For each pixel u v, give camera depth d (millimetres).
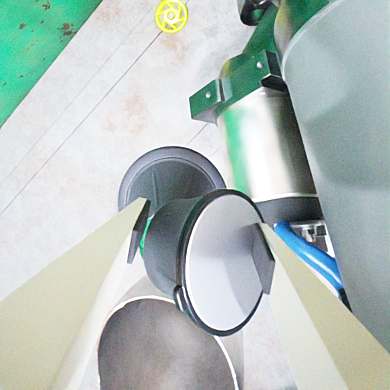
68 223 392
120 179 368
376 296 123
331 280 176
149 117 354
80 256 90
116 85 364
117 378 271
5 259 424
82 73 377
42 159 396
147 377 286
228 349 227
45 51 358
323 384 74
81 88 378
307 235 208
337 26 148
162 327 321
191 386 286
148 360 295
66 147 388
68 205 391
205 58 331
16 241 417
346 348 75
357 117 133
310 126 161
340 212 140
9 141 413
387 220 119
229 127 239
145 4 348
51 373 55
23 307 67
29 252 412
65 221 394
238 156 227
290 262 111
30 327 63
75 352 65
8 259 423
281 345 323
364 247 127
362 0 141
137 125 359
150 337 308
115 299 378
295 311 91
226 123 243
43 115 396
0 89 353
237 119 235
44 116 395
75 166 386
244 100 233
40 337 61
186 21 332
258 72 224
